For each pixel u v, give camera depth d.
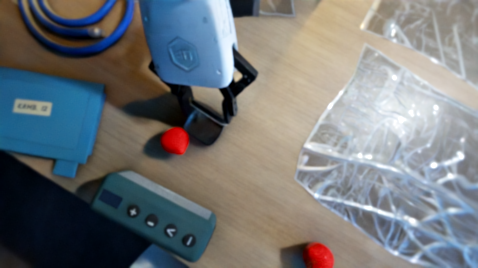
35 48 0.378
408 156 0.355
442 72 0.371
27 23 0.370
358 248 0.340
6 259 1.058
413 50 0.376
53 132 0.349
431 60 0.374
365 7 0.385
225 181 0.352
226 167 0.354
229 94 0.274
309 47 0.377
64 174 0.342
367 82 0.369
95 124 0.354
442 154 0.355
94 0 0.388
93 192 0.350
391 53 0.375
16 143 0.348
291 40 0.379
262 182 0.351
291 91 0.368
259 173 0.353
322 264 0.297
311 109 0.365
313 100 0.366
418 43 0.377
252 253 0.339
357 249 0.339
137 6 0.386
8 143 0.348
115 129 0.362
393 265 0.337
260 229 0.343
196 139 0.359
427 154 0.356
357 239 0.341
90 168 0.355
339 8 0.385
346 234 0.342
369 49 0.376
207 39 0.217
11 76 0.361
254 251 0.340
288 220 0.345
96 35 0.367
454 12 0.383
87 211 1.082
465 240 0.340
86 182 0.352
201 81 0.255
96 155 0.357
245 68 0.250
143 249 1.061
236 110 0.312
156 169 0.354
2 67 0.362
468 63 0.373
